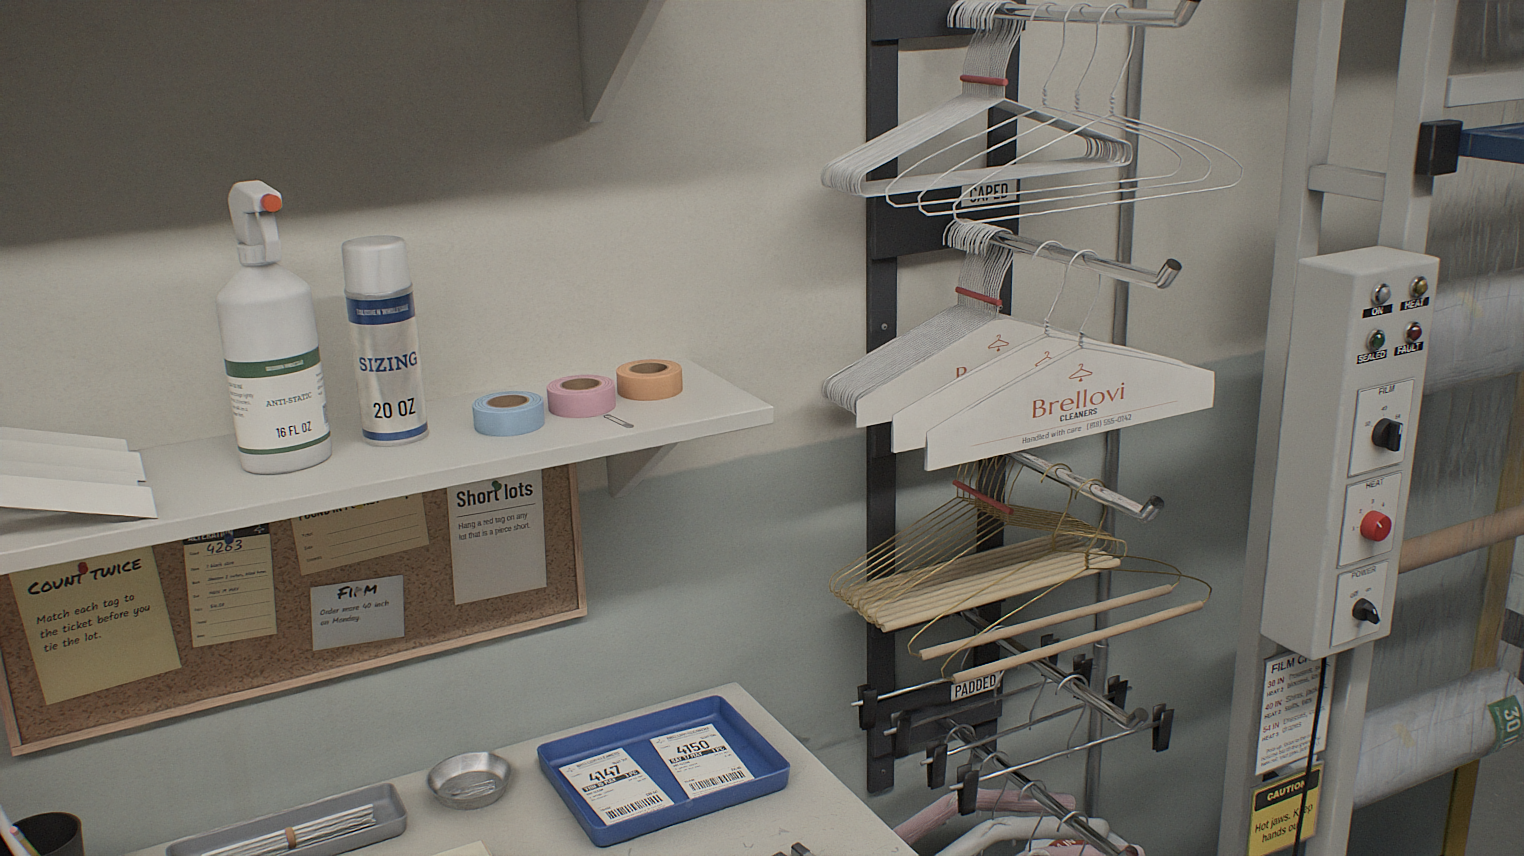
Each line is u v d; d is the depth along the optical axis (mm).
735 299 1677
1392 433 1674
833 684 1915
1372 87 2077
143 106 1323
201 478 1322
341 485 1295
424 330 1510
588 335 1601
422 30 1422
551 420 1457
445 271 1502
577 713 1736
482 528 1594
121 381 1382
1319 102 1793
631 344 1629
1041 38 1777
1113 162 1752
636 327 1626
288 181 1402
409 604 1580
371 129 1426
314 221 1425
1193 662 2252
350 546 1527
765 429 1748
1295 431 1720
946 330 1724
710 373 1601
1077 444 2001
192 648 1479
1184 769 2317
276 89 1373
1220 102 1947
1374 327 1637
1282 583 1782
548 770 1592
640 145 1566
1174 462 2104
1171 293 2004
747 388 1719
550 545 1642
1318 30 1761
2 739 1424
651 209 1594
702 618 1783
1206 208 1990
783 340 1724
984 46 1651
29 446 1277
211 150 1361
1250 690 2071
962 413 1525
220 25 1334
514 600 1640
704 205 1623
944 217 1758
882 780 1991
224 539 1461
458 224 1495
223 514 1245
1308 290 1664
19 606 1385
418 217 1473
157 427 1410
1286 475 1745
